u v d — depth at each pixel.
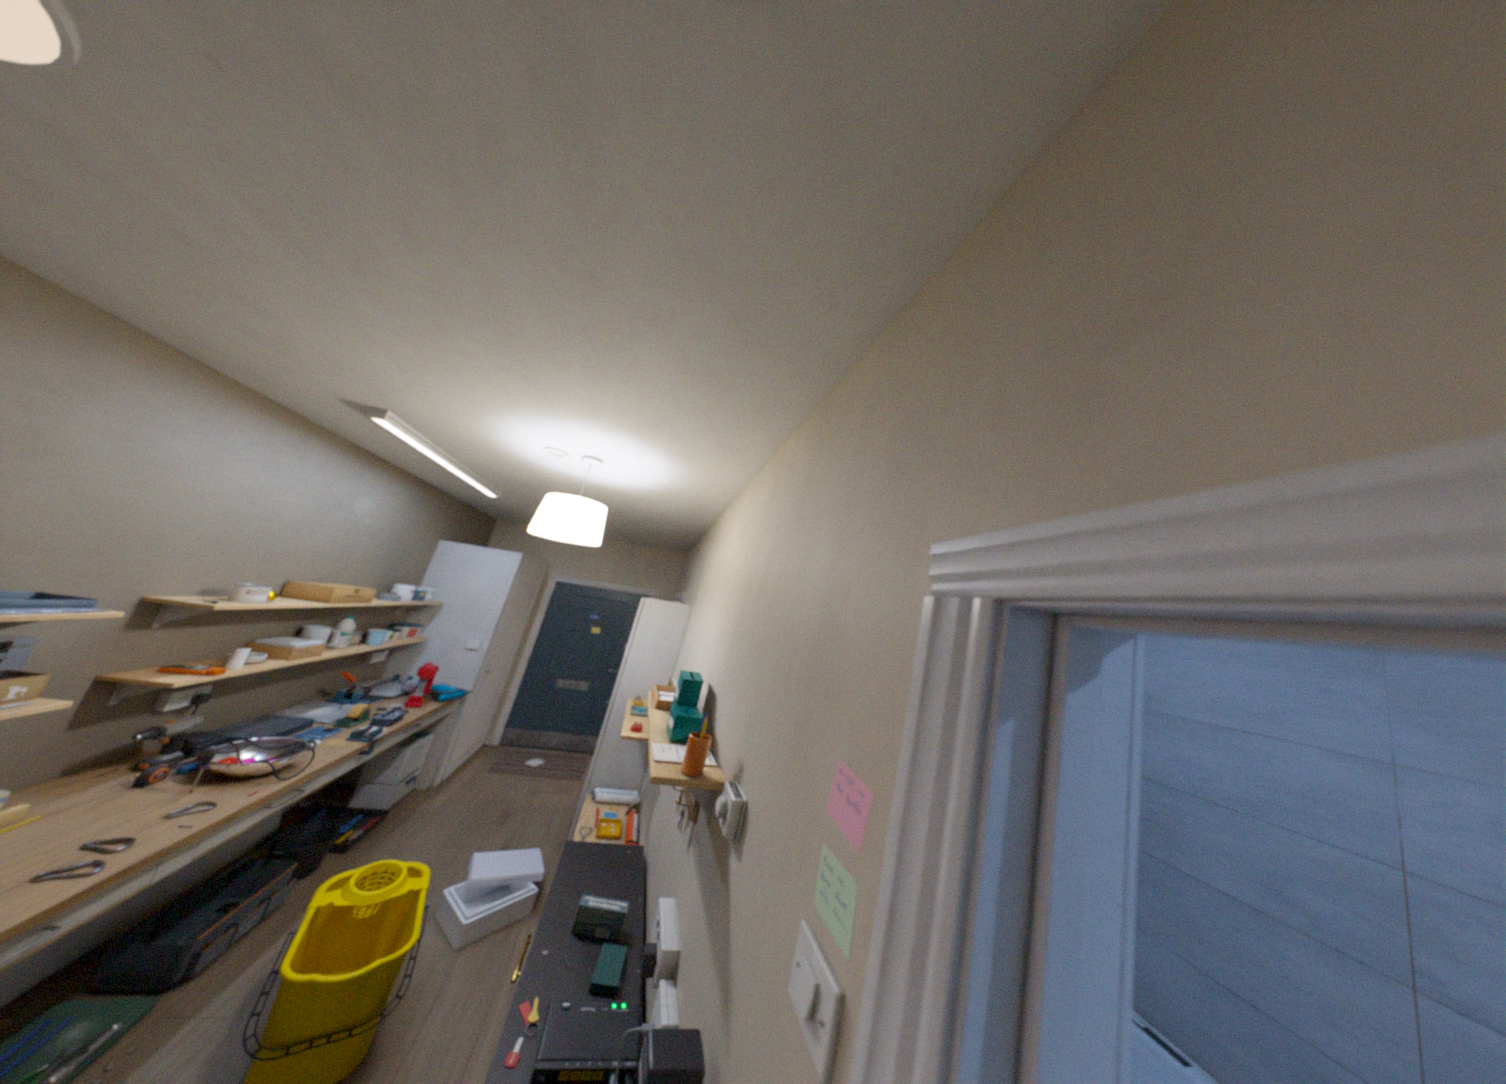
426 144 0.533
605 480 1.999
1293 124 0.226
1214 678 1.323
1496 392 0.145
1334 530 0.161
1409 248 0.173
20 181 0.700
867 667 0.471
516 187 0.572
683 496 2.070
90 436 1.140
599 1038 0.793
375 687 2.593
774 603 0.880
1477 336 0.151
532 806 2.750
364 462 2.134
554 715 3.783
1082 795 0.284
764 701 0.764
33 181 0.695
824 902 0.421
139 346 1.182
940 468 0.447
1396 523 0.148
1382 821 0.975
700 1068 0.512
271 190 0.640
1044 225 0.400
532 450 1.714
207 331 1.125
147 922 1.417
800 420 1.106
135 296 1.005
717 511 2.274
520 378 1.115
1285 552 0.174
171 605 1.446
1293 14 0.242
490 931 1.723
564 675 3.856
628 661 2.275
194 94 0.516
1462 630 0.160
